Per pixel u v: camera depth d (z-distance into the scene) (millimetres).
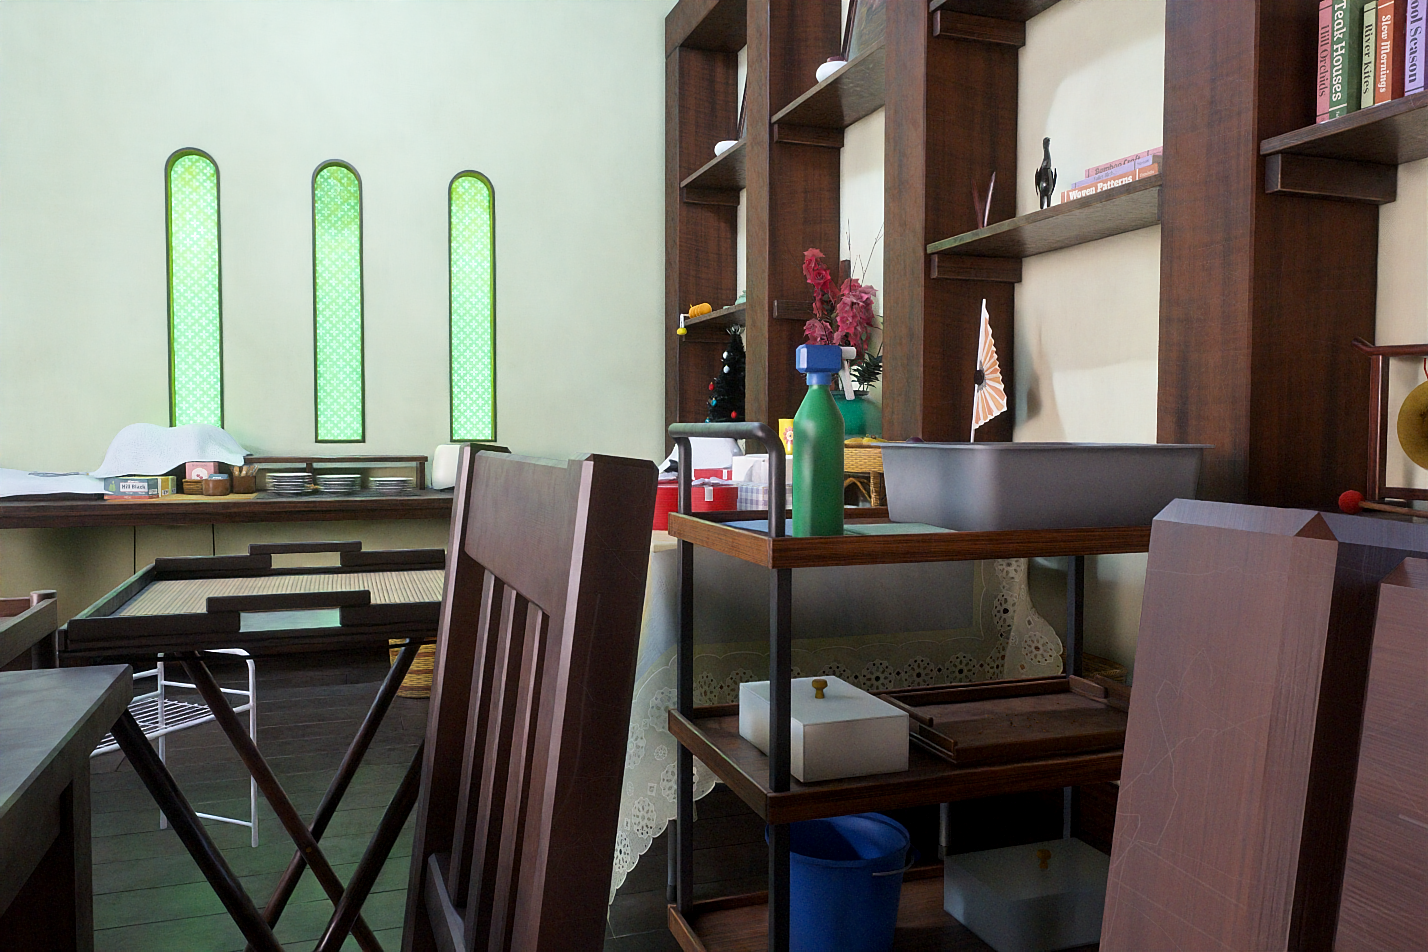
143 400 4164
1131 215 2201
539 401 4673
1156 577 180
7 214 3989
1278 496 1765
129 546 4170
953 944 1653
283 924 2048
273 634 1037
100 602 1126
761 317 3732
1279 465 1763
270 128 4272
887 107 2860
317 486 4028
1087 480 1536
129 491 3621
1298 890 151
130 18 4094
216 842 2452
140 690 3866
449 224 4510
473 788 760
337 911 1080
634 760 1891
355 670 4191
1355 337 1742
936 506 1606
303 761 3049
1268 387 1748
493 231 4571
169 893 2182
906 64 2762
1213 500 1806
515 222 4606
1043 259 2680
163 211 4159
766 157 3671
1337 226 1782
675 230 4672
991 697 1848
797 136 3661
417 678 3743
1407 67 1594
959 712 1756
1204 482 1825
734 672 2043
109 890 2196
